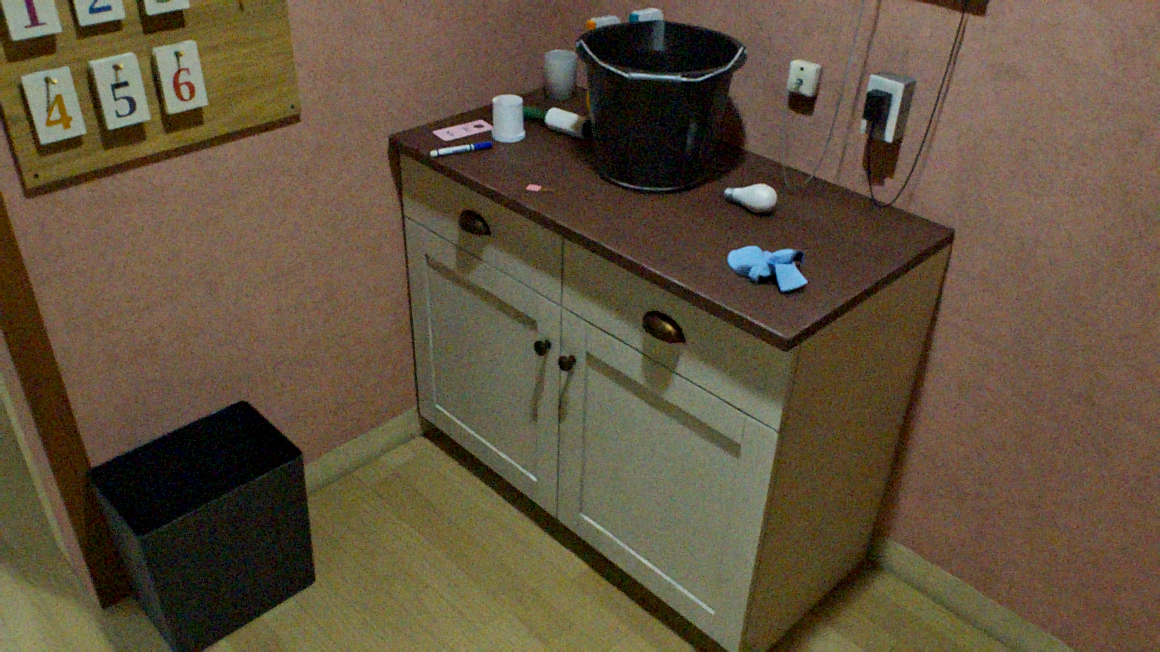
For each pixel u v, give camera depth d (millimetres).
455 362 2391
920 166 1862
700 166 1940
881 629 2172
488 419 2378
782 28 1969
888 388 1957
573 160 2074
